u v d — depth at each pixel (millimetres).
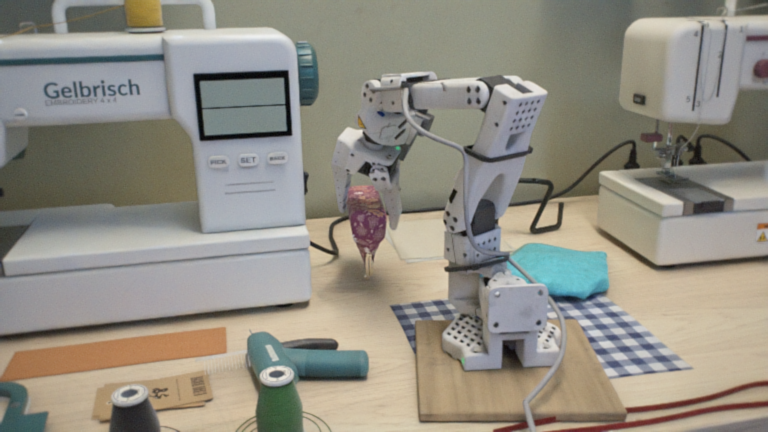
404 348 678
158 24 724
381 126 720
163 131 999
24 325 698
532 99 588
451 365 627
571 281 770
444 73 1068
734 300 770
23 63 660
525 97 580
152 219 790
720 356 654
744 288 800
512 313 593
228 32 715
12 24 915
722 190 869
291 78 711
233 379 628
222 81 692
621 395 594
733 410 571
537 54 1093
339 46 1020
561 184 1171
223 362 657
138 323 738
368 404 587
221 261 726
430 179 1115
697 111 825
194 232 745
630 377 622
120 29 947
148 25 716
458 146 607
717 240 849
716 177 928
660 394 595
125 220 788
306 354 628
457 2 1041
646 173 953
